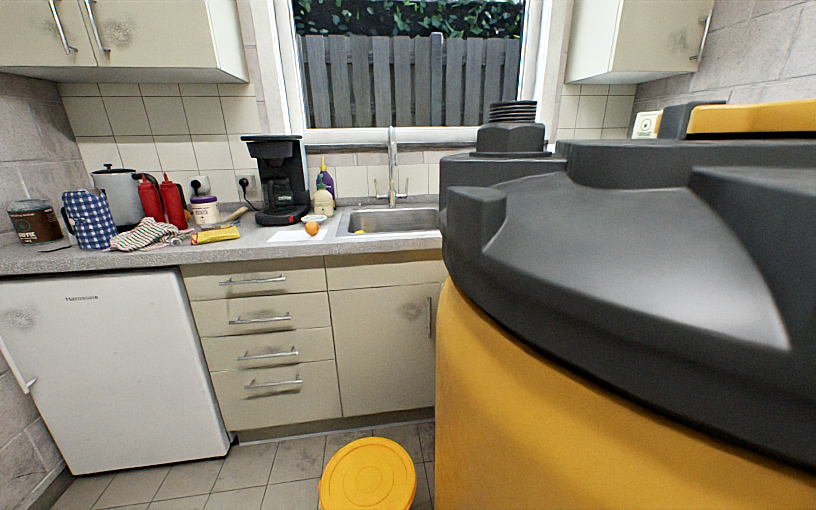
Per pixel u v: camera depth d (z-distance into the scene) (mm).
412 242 1064
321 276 1102
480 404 450
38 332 1018
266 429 1366
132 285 1010
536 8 1478
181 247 1011
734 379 230
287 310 1127
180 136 1396
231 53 1187
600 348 291
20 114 1139
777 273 222
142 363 1102
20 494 1062
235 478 1241
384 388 1299
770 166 326
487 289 405
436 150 1576
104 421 1157
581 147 420
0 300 971
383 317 1189
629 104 1619
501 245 378
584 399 330
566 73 1517
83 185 1374
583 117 1609
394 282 1148
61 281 977
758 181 252
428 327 1183
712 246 267
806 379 203
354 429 1430
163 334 1078
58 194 1260
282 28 1371
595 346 295
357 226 1474
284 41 1388
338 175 1540
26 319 1000
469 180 563
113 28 1000
